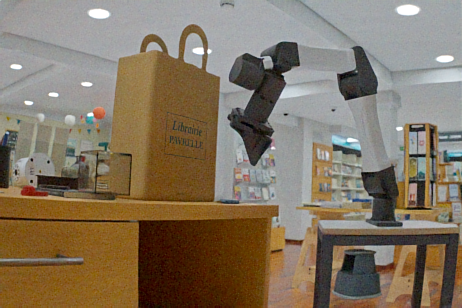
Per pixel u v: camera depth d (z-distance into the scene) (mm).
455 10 3087
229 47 4512
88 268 623
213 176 1097
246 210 950
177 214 786
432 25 3474
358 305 3330
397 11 3277
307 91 5802
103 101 9349
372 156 1062
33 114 10449
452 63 4450
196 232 1188
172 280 1229
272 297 3663
